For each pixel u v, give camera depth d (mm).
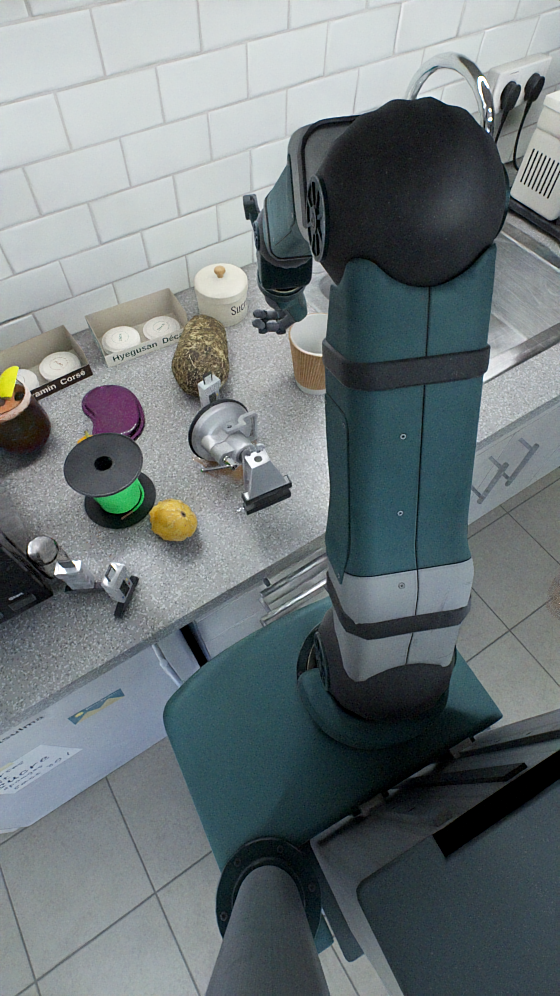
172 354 986
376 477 307
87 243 893
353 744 484
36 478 843
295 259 555
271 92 873
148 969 1207
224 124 868
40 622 721
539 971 250
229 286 966
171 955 1220
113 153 809
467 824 586
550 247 1153
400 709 406
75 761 1083
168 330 1003
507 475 1277
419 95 1037
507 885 267
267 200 517
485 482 1318
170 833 1343
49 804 1252
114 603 735
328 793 488
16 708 664
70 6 655
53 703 701
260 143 928
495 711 526
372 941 298
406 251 247
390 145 233
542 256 1133
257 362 975
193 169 898
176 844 1331
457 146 230
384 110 245
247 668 547
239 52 800
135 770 1417
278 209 458
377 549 331
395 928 258
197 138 862
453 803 326
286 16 798
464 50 1015
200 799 488
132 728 1139
